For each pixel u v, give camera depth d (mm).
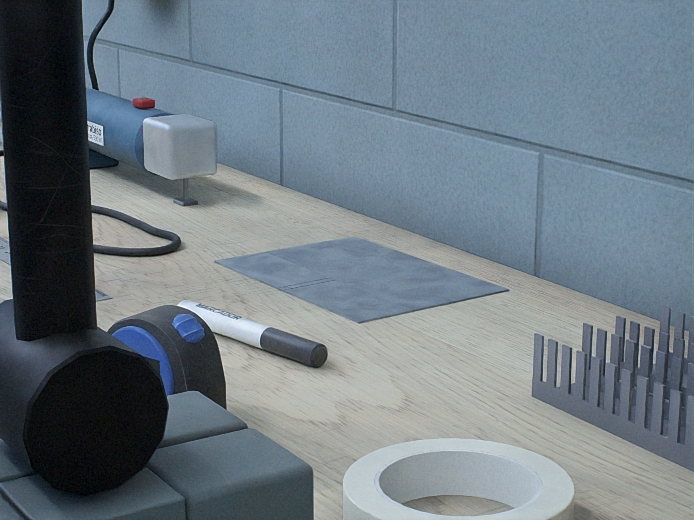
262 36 1434
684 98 957
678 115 964
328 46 1330
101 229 1261
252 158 1488
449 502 713
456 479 720
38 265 401
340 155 1339
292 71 1393
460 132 1175
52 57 387
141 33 1679
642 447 781
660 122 979
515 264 1138
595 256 1055
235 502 417
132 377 401
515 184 1123
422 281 1095
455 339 963
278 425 813
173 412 472
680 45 954
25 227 399
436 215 1221
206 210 1332
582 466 757
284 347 918
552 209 1089
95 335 405
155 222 1286
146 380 404
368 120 1290
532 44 1082
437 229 1222
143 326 786
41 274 401
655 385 766
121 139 1393
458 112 1174
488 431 804
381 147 1278
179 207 1344
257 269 1128
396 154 1259
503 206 1140
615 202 1029
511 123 1117
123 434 403
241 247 1200
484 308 1032
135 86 1714
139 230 1257
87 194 405
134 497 407
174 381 781
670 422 760
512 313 1021
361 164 1310
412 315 1016
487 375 894
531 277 1112
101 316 1013
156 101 1670
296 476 427
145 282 1097
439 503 712
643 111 992
